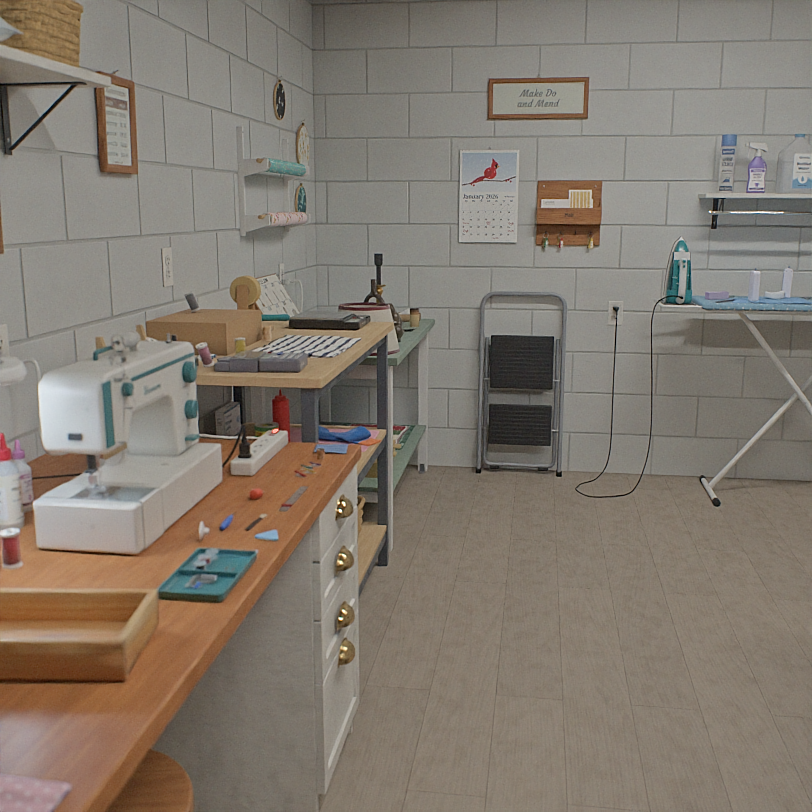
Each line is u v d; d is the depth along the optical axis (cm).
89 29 220.0
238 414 316.0
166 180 268.4
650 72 412.1
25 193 195.1
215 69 305.1
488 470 457.5
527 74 419.8
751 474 444.3
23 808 83.1
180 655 112.9
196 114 289.8
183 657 112.4
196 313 266.0
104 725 97.6
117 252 238.8
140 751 95.9
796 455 439.3
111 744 94.1
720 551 350.1
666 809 199.6
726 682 253.3
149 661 111.4
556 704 242.0
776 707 240.5
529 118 422.4
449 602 304.6
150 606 116.3
